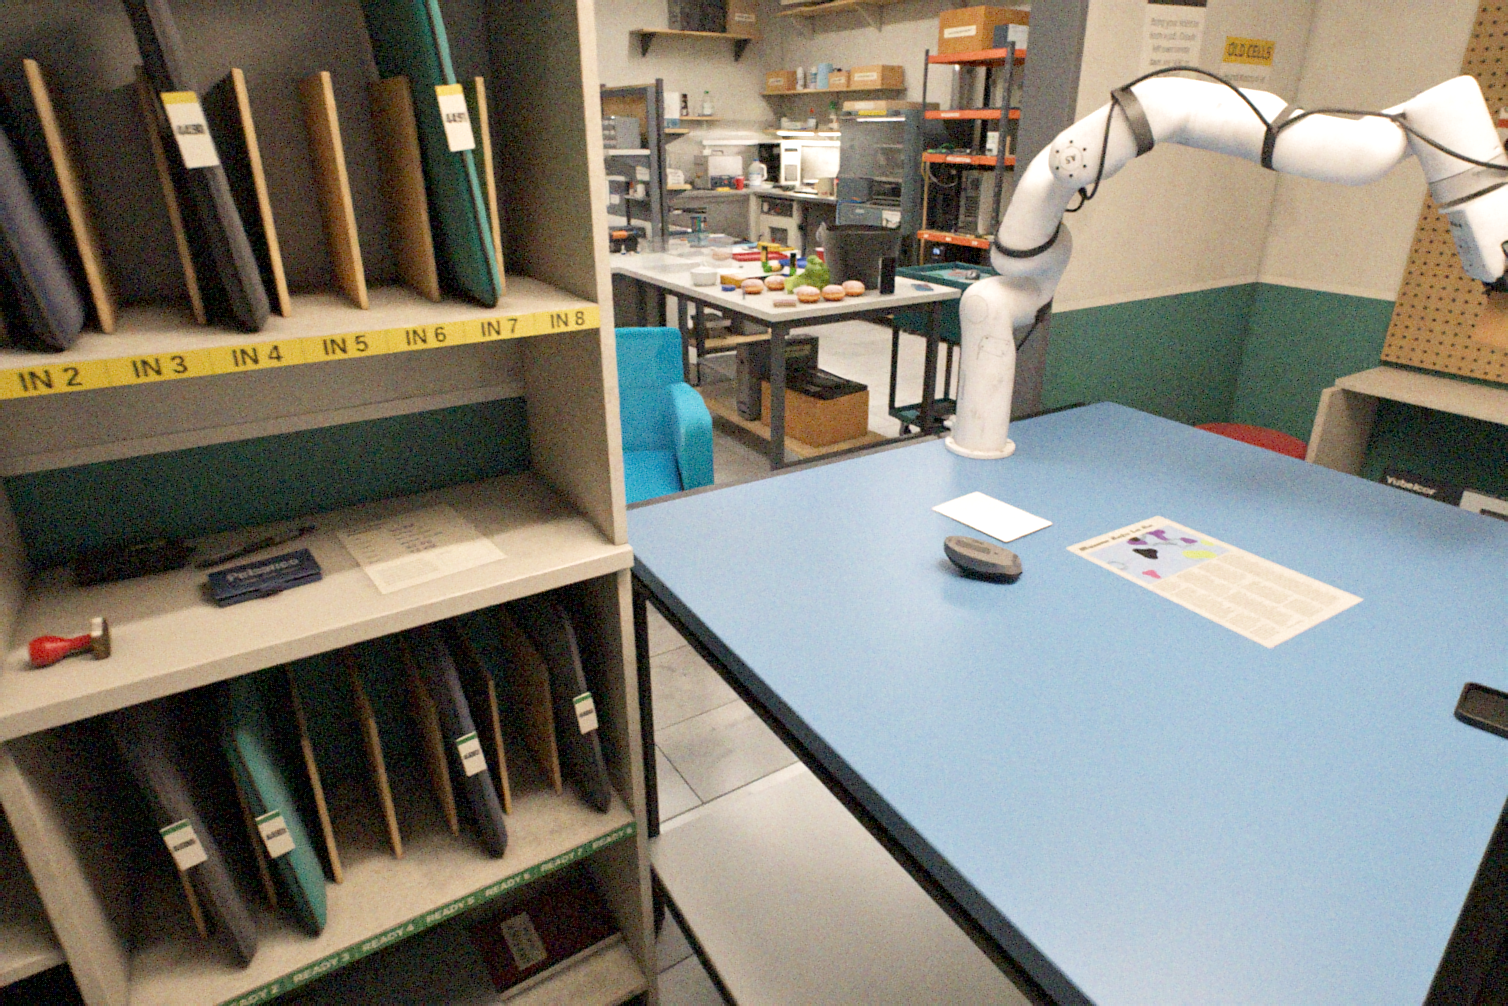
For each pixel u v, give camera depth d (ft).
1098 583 3.674
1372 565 3.838
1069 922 2.095
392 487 4.030
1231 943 2.043
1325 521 4.271
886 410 14.980
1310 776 2.575
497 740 3.963
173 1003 3.243
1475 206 3.347
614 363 3.316
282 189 3.424
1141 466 4.963
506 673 4.682
